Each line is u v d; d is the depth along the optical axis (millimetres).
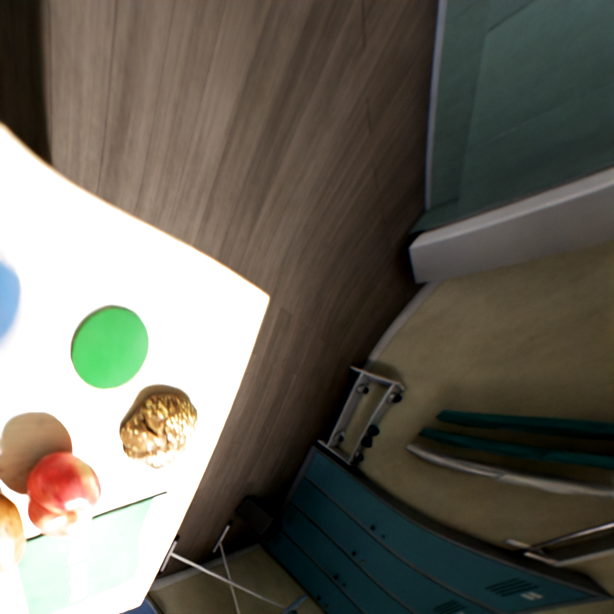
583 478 1661
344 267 1397
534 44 940
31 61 561
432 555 1795
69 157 641
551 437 1697
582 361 1643
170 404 385
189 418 401
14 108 571
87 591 592
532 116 1075
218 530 2530
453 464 1661
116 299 288
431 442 1998
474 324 1831
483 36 986
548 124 1096
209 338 378
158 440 395
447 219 1415
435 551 1781
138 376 366
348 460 2372
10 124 577
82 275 254
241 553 3033
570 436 1584
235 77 736
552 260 1694
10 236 200
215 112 745
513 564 1589
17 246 208
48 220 205
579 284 1651
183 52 664
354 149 1034
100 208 215
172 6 629
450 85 1071
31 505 344
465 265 1607
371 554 2155
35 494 332
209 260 297
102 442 403
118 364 336
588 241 1465
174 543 2218
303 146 923
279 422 2043
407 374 2056
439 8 944
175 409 388
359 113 972
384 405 2100
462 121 1151
